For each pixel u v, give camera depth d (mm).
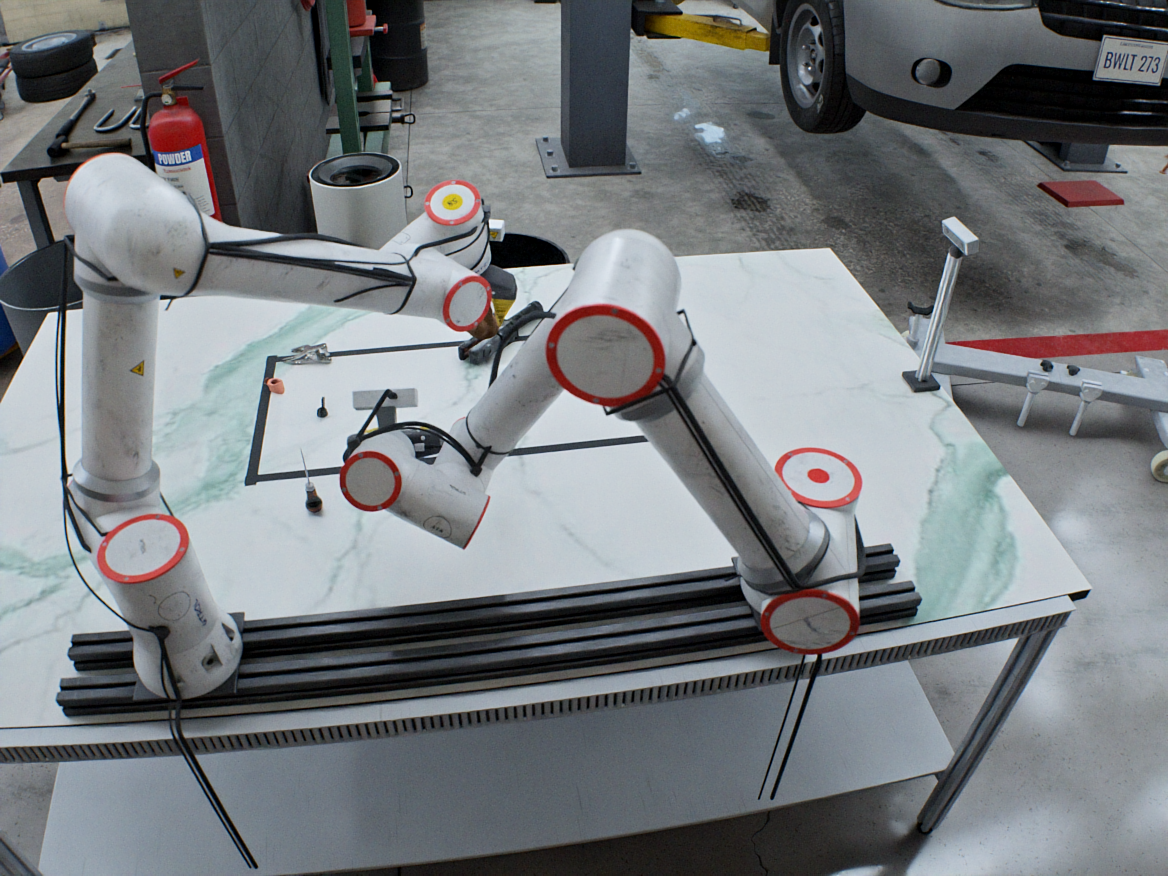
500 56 6392
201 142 2229
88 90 3088
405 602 1314
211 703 1148
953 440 1626
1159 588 2419
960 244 1544
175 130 2158
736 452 947
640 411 899
